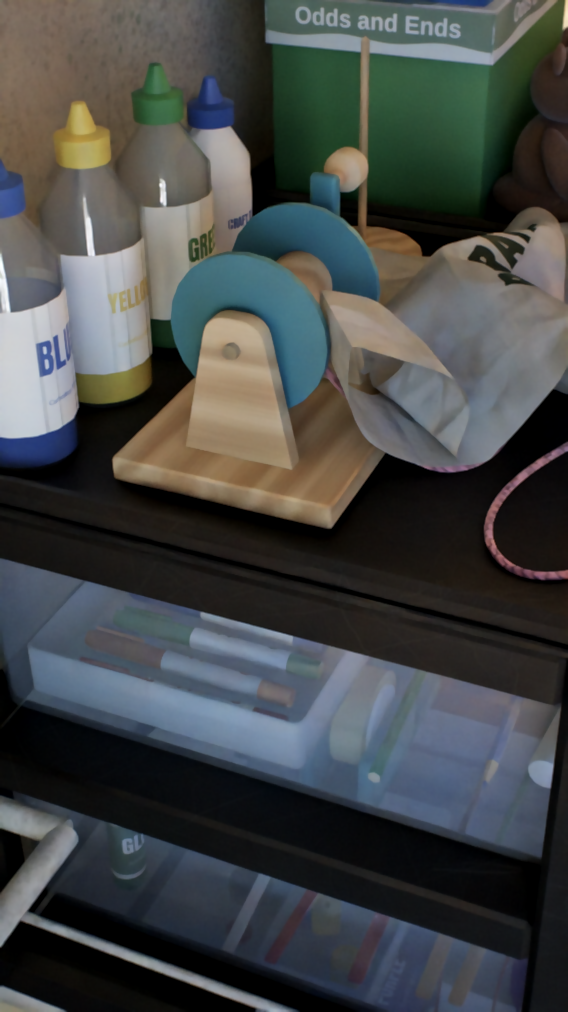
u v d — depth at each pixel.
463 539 0.654
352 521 0.668
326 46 0.947
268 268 0.639
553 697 0.600
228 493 0.669
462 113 0.937
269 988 0.862
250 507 0.668
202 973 0.872
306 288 0.640
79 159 0.696
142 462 0.684
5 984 0.710
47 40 0.813
